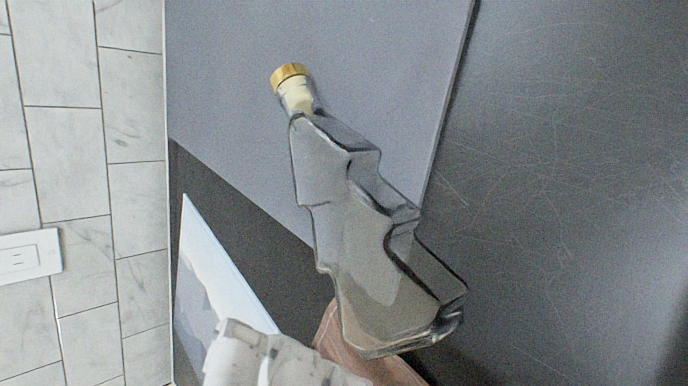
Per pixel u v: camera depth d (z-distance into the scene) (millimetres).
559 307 160
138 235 555
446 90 184
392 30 204
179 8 429
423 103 195
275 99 301
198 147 440
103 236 521
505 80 165
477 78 175
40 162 443
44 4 398
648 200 133
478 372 195
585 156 146
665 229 130
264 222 349
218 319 467
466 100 180
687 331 129
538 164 159
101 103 466
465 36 176
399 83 205
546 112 154
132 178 521
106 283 547
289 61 280
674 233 129
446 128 191
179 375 656
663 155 128
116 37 452
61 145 451
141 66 481
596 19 137
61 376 549
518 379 179
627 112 134
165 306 628
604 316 148
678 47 122
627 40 131
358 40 224
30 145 431
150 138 519
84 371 570
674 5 121
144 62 481
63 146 453
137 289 583
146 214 552
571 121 148
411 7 193
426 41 189
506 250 175
